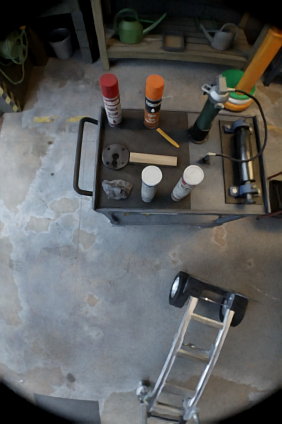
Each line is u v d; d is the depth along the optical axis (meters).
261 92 1.886
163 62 1.903
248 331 1.469
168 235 1.587
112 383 1.364
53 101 1.776
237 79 1.684
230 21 1.762
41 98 1.780
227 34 1.521
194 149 0.862
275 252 1.592
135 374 1.385
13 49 1.249
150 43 1.656
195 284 1.256
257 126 0.876
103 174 0.823
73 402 1.315
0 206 1.580
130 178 0.824
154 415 1.092
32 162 1.659
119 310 1.471
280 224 1.637
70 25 1.851
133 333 1.443
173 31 1.643
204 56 1.661
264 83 1.899
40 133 1.711
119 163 0.820
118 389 1.357
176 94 1.832
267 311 1.501
